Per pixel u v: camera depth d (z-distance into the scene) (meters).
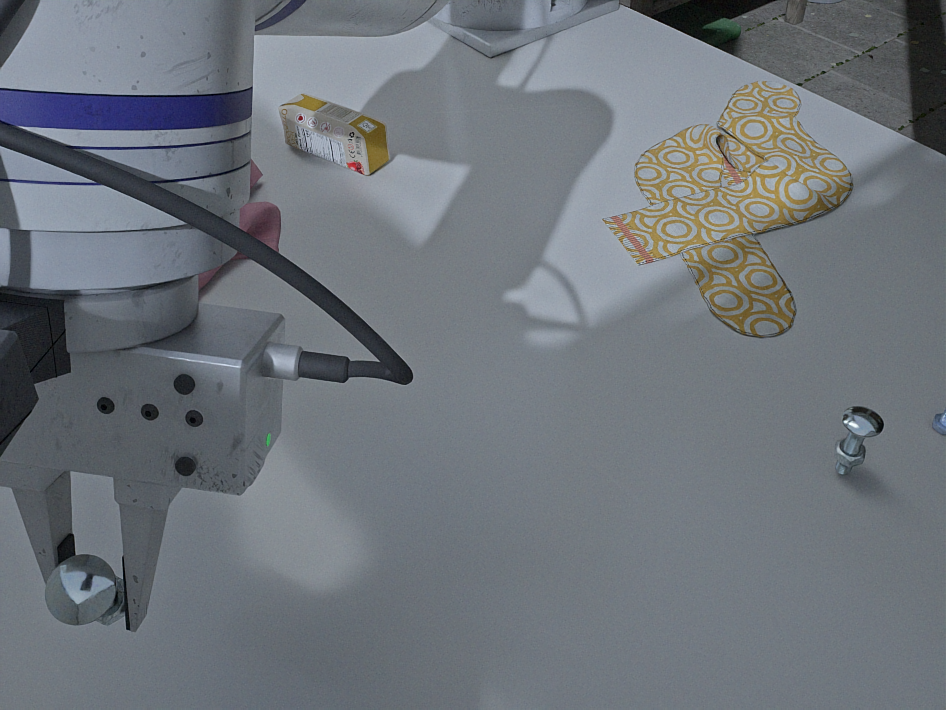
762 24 2.561
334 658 0.472
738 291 0.665
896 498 0.530
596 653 0.469
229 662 0.473
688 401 0.592
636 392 0.600
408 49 0.975
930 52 2.411
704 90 0.887
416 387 0.611
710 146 0.782
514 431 0.580
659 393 0.599
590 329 0.646
